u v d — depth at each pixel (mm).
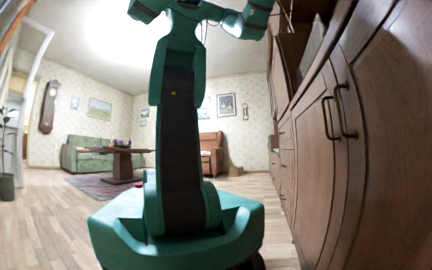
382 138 108
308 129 449
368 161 141
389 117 93
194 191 365
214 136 3538
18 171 540
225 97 3742
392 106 85
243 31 427
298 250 399
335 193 235
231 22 519
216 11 576
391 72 76
